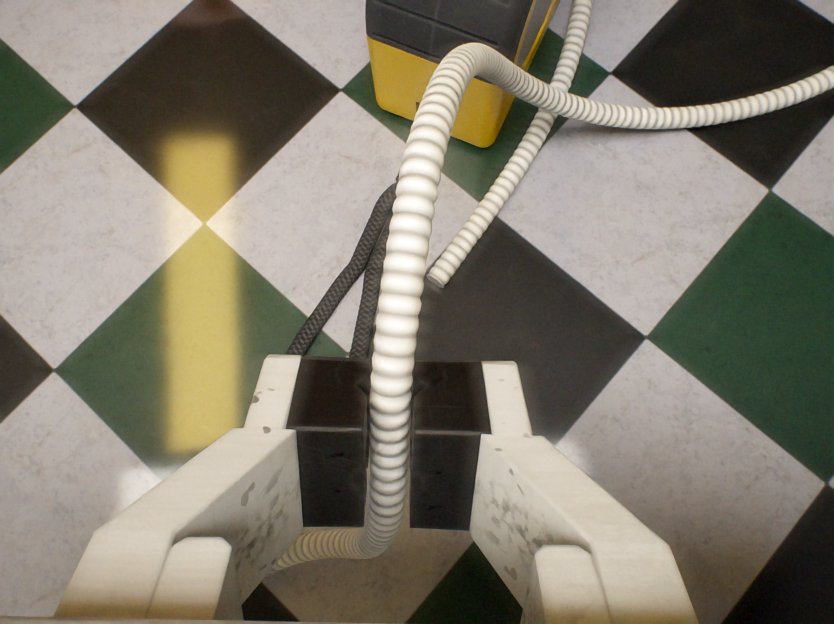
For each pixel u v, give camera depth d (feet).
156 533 0.218
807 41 0.639
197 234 0.610
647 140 0.619
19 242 0.613
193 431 0.568
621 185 0.609
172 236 0.610
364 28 0.657
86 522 0.552
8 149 0.636
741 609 0.522
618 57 0.641
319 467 0.280
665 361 0.570
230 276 0.600
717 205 0.602
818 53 0.636
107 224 0.615
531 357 0.574
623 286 0.587
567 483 0.245
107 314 0.594
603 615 0.199
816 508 0.538
